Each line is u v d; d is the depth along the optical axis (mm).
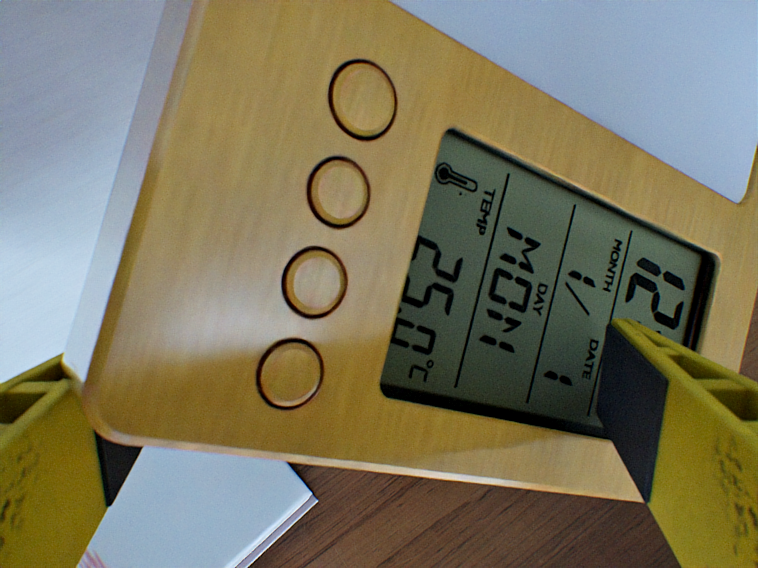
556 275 128
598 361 136
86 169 354
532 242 123
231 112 86
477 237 116
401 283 103
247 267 89
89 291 94
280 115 90
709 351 149
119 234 86
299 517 423
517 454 119
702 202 143
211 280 87
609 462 133
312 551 420
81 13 287
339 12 93
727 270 150
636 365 114
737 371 155
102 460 107
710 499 91
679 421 100
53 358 108
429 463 109
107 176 367
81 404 81
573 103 122
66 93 312
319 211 94
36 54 289
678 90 138
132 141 95
